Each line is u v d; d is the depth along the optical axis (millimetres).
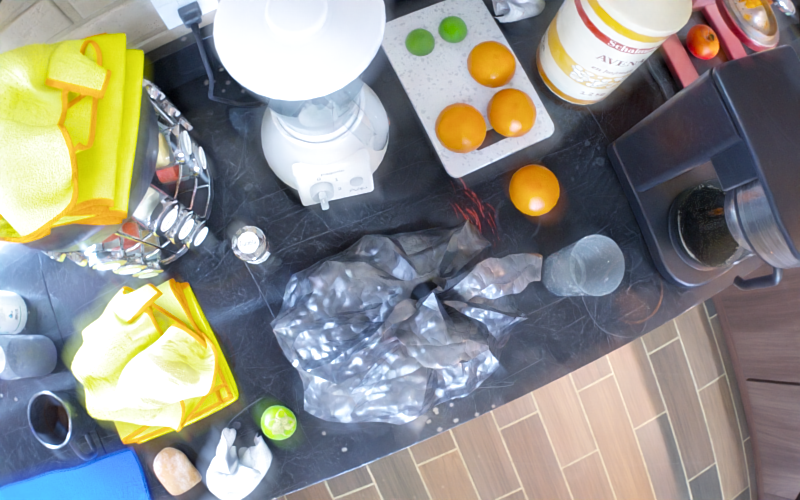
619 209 830
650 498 1686
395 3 848
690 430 1717
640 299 817
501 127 809
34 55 400
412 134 826
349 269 708
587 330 808
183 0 614
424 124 820
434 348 633
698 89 555
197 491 755
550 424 1699
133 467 751
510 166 828
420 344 637
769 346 1406
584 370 1722
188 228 678
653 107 852
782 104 513
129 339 705
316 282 719
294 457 769
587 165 835
